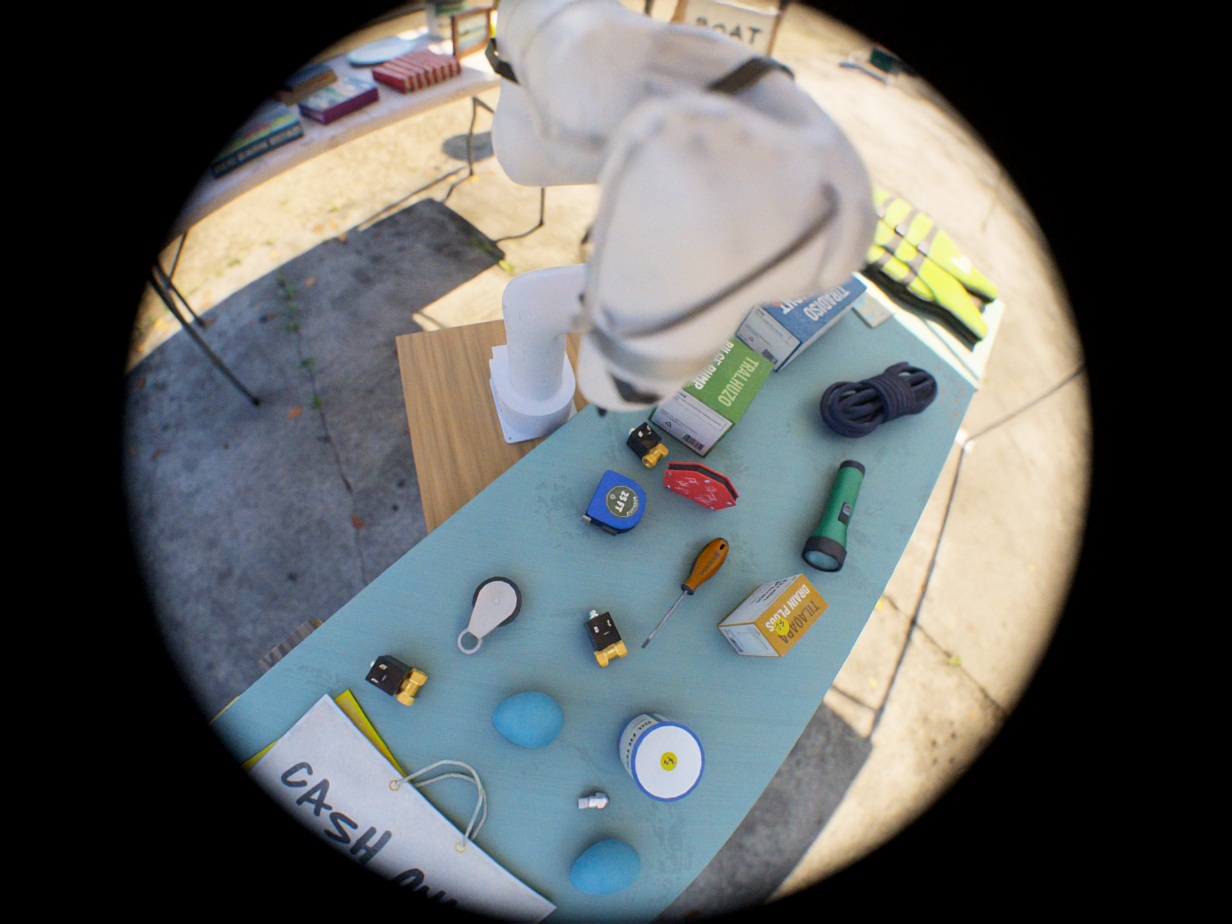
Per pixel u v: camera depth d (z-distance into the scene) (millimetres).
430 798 424
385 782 413
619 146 138
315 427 1384
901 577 1493
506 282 1785
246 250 1661
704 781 475
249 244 1678
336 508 1285
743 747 498
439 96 1109
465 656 496
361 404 1447
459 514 568
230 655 1050
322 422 1395
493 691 485
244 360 1441
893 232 966
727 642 551
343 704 446
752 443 691
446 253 1806
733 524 625
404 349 729
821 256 156
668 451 660
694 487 593
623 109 172
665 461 652
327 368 1483
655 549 590
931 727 1267
